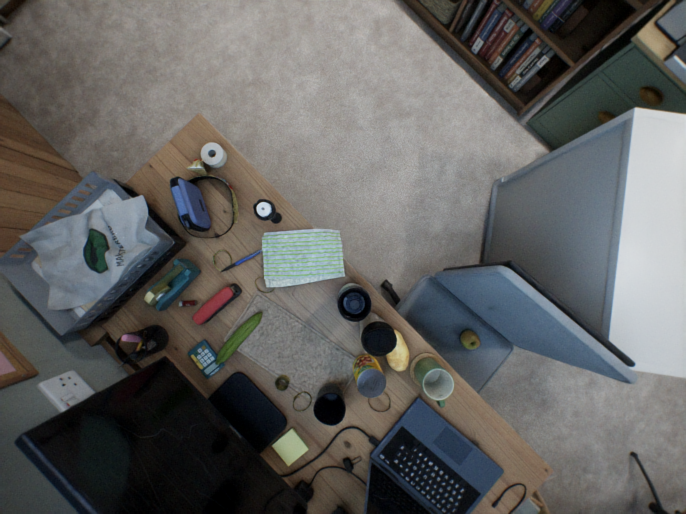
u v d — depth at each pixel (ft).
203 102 5.254
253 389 2.637
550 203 3.705
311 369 2.671
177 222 2.736
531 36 4.187
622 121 2.790
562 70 4.755
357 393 2.674
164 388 2.139
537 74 4.545
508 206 4.671
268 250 2.665
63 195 4.267
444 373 2.519
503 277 2.236
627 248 2.638
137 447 1.686
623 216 2.649
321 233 2.679
